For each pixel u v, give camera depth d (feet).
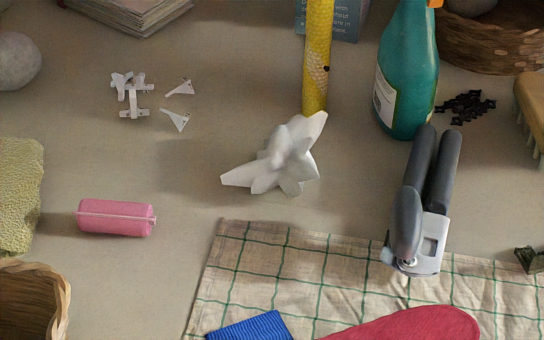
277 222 2.345
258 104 2.759
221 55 2.973
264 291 2.149
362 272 2.204
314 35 2.486
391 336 2.036
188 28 3.105
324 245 2.277
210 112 2.720
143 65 2.915
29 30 3.077
